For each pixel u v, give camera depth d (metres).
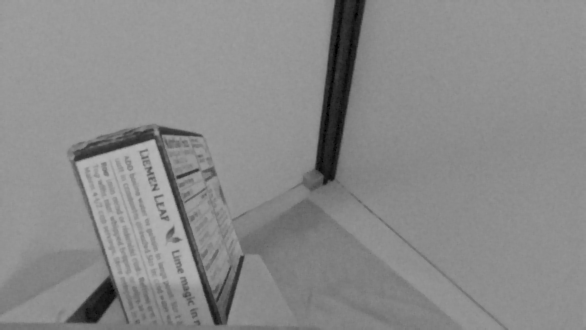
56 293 0.112
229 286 0.135
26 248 0.283
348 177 0.453
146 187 0.109
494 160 0.288
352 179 0.448
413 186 0.370
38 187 0.261
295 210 0.438
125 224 0.109
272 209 0.438
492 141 0.283
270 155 0.400
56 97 0.235
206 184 0.148
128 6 0.230
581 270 0.268
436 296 0.367
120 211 0.109
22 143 0.238
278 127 0.382
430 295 0.368
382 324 0.344
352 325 0.342
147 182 0.109
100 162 0.108
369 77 0.359
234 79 0.312
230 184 0.387
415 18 0.294
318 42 0.347
